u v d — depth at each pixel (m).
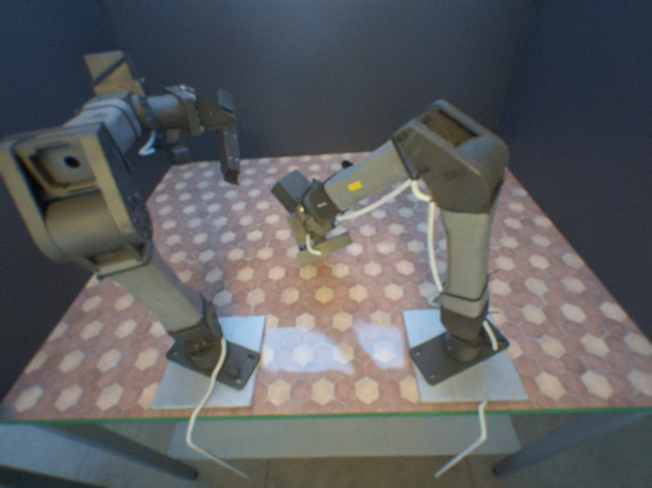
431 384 0.530
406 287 0.708
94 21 0.841
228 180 0.619
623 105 0.608
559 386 0.533
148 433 1.320
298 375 0.577
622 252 0.625
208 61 0.957
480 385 0.531
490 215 0.354
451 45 0.927
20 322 0.614
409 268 0.748
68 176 0.313
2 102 0.599
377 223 0.877
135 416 0.543
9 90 0.613
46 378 0.604
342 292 0.709
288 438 1.073
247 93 1.025
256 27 0.894
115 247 0.316
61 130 0.292
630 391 0.521
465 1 0.852
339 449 1.040
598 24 0.656
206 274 0.777
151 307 0.424
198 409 0.520
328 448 1.044
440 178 0.334
